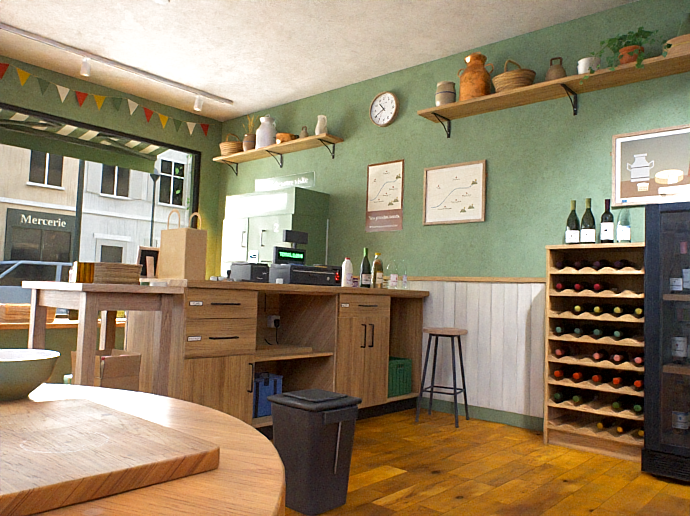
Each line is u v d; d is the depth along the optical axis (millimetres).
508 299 4023
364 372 3883
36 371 754
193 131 6238
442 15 3872
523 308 3945
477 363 4157
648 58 3527
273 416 2353
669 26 3460
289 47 4469
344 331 3736
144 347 3101
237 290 3089
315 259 5143
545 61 3974
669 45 3158
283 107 5824
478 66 4106
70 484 403
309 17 3969
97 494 418
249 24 4106
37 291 2854
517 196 4044
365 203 4994
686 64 3274
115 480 428
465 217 4305
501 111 4174
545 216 3897
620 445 3207
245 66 4882
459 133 4401
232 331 3061
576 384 3363
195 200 6270
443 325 4366
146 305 2695
